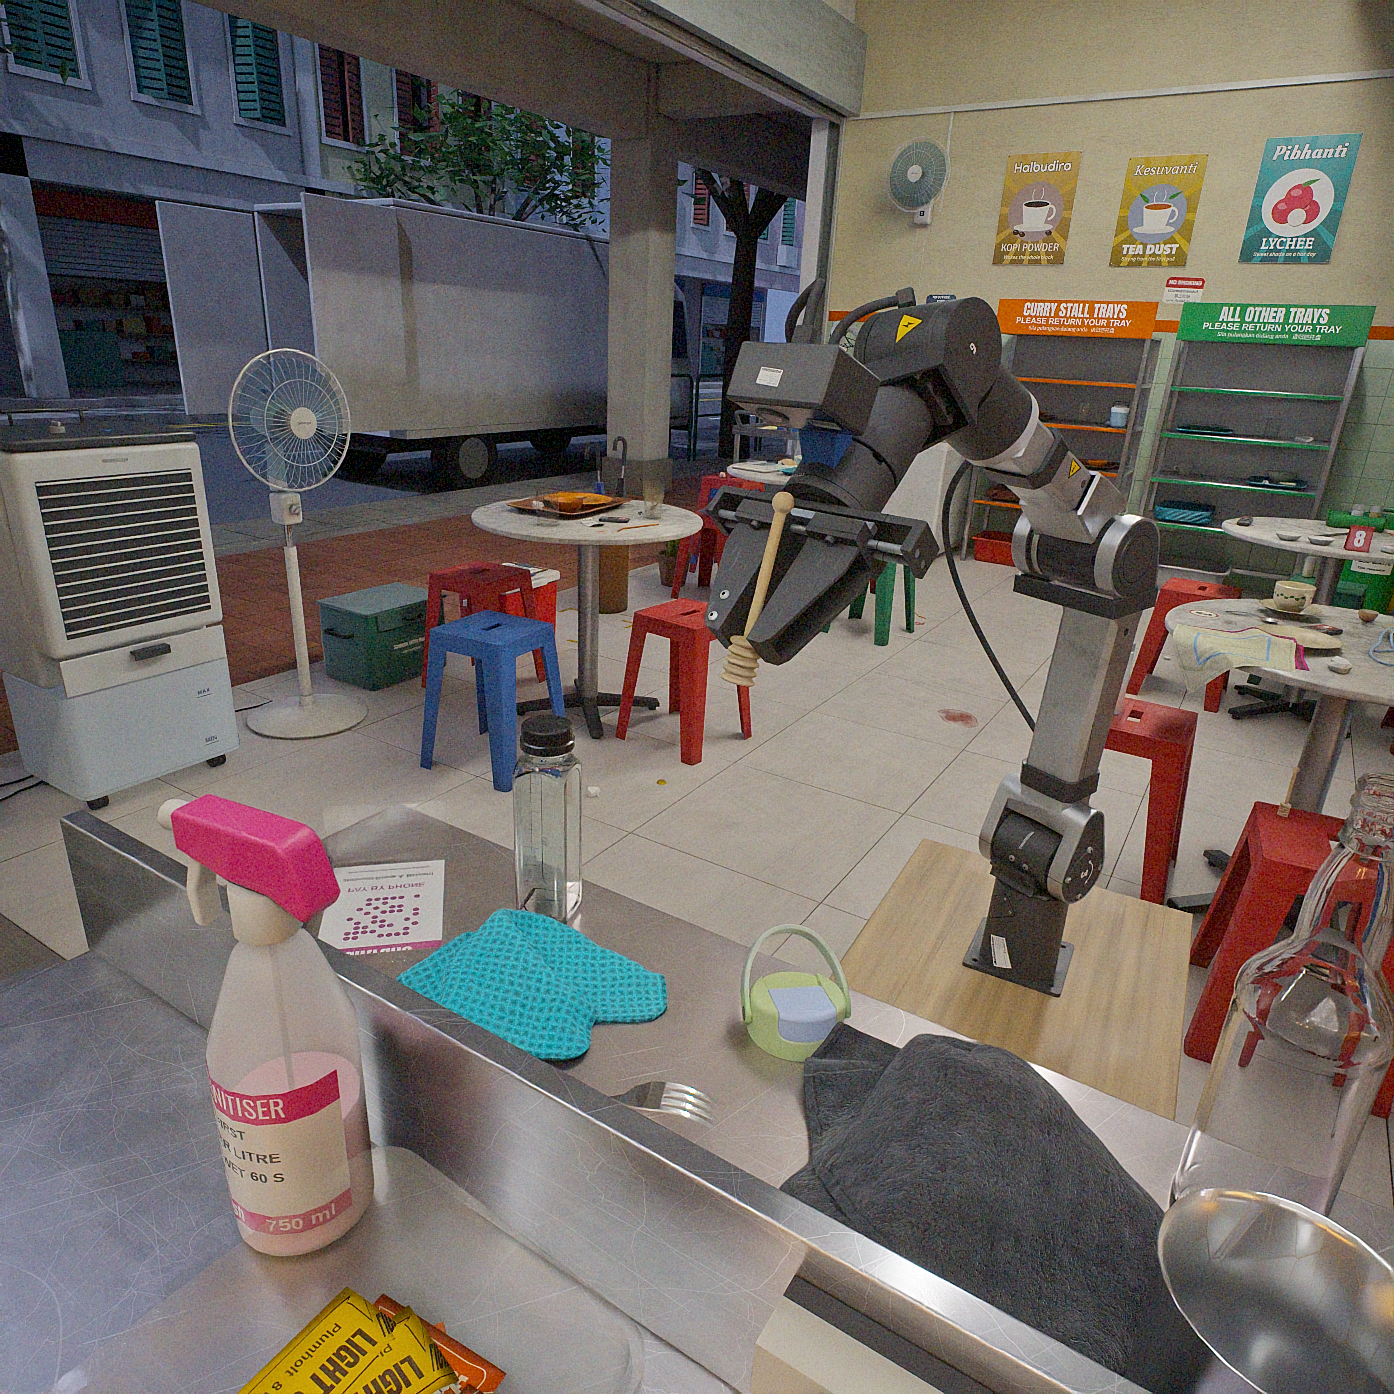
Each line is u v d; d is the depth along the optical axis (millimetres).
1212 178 5429
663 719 3483
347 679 3658
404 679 3713
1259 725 3701
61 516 2359
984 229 6148
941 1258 482
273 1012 463
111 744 2600
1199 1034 1895
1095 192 5758
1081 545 711
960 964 893
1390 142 4979
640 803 2847
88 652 2587
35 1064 633
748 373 503
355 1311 432
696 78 7068
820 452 530
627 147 7477
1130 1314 482
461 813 2737
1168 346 5777
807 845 2655
